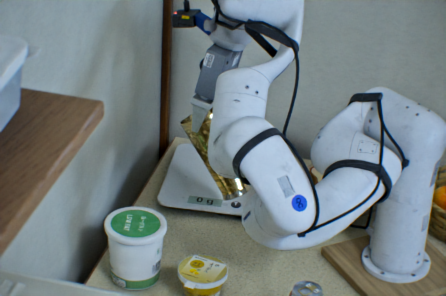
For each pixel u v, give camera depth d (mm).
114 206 2367
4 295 1328
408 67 2407
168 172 2408
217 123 1911
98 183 2238
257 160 1828
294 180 1839
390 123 2022
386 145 2042
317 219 1843
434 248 2222
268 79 1939
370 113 2052
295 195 1834
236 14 1965
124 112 2327
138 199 2354
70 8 1927
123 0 2197
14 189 1066
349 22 2395
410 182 2035
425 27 2357
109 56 2173
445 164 2488
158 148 2626
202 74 2072
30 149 1127
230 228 2281
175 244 2227
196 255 2109
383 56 2410
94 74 2107
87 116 1188
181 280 2056
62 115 1187
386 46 2398
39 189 1073
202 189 2359
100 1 2069
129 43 2281
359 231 2291
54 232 2036
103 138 2222
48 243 2014
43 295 1332
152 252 2064
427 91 2421
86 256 2238
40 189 1075
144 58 2399
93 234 2259
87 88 2082
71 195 2093
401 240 2096
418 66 2400
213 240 2244
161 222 2084
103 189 2275
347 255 2192
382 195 1990
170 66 2544
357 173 1952
